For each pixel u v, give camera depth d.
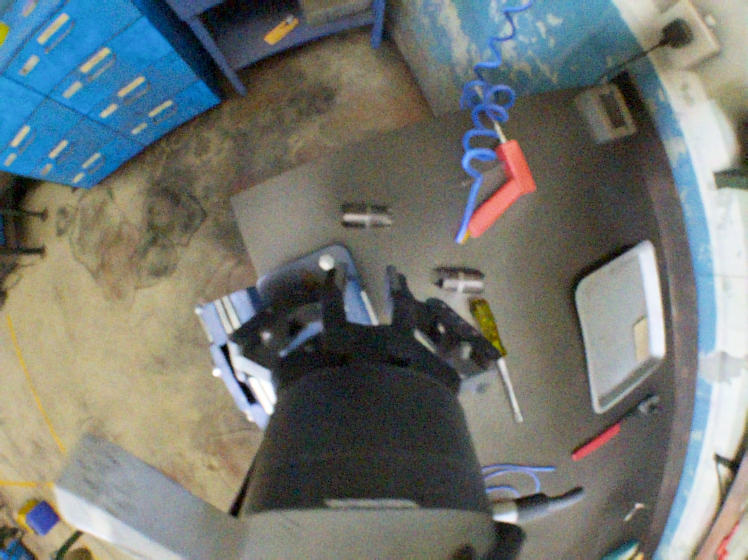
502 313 0.384
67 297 1.157
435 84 1.062
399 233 0.369
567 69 0.457
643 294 0.398
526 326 0.388
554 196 0.379
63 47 0.365
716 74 0.170
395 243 0.370
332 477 0.053
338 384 0.078
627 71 0.313
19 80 0.321
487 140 0.368
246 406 0.246
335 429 0.065
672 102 0.273
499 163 0.354
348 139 1.210
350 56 1.181
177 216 1.183
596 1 0.288
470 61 0.766
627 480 0.436
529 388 0.395
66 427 1.196
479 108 0.321
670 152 0.323
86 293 1.167
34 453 1.179
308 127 1.195
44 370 1.164
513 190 0.351
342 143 1.209
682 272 0.366
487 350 0.131
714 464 0.286
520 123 0.369
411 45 1.058
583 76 0.428
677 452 0.408
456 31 0.733
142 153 1.146
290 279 0.351
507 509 0.070
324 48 1.170
